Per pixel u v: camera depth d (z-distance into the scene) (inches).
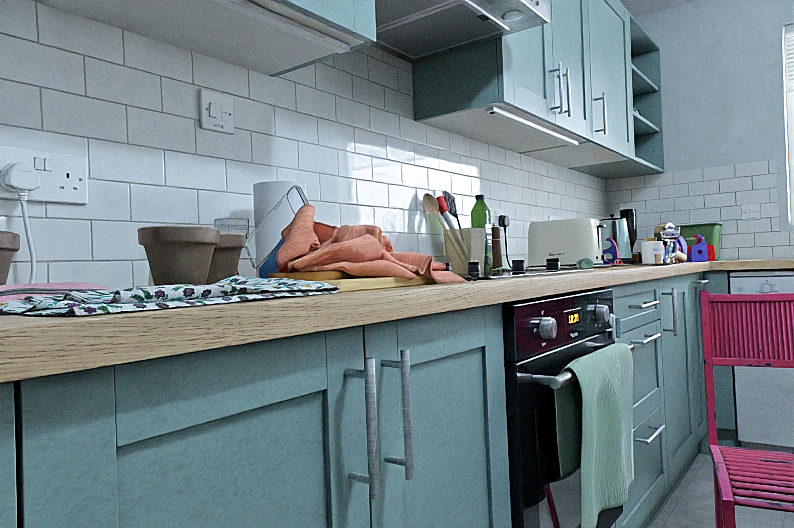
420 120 75.37
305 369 26.50
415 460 33.61
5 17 38.42
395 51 70.89
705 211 127.31
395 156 72.00
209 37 46.65
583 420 43.73
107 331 18.21
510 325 42.23
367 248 34.96
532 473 43.40
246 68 53.91
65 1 39.99
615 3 105.39
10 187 37.45
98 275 42.44
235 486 23.61
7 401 17.05
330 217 62.22
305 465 26.71
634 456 68.76
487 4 59.22
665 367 81.39
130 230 44.47
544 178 109.48
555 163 112.73
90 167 42.29
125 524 20.00
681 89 130.07
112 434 19.42
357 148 66.22
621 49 108.70
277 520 25.29
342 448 28.27
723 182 125.21
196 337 20.70
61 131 40.82
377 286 33.24
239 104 53.14
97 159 42.71
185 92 48.73
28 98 39.27
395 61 72.73
